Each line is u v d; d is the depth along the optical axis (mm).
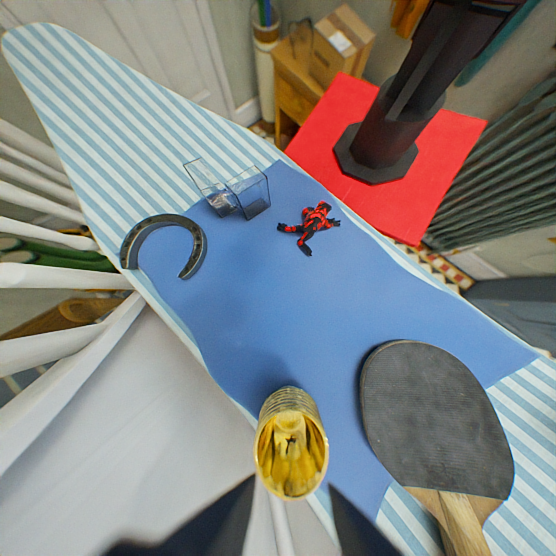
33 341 111
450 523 129
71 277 166
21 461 81
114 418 106
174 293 174
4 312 623
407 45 659
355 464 147
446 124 329
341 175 305
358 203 293
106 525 85
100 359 116
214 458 131
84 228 1024
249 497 61
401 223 287
